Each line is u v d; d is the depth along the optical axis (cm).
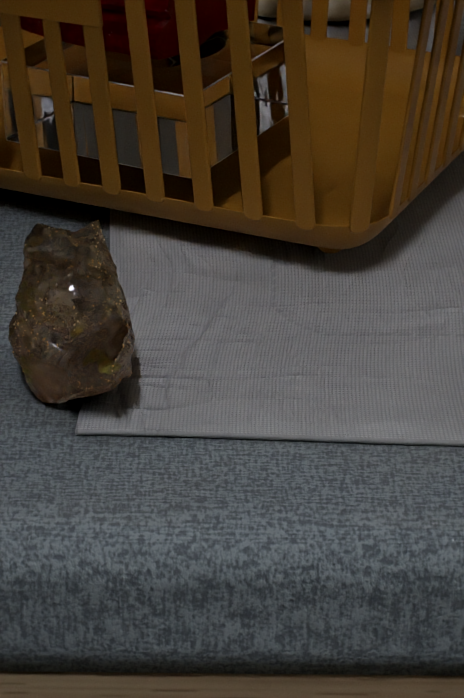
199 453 37.9
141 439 38.4
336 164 48.8
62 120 44.8
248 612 36.1
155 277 44.3
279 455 37.9
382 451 38.1
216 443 38.3
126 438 38.4
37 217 47.5
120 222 46.9
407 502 36.5
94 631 36.2
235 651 36.5
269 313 42.9
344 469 37.5
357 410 39.2
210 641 36.4
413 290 44.1
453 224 47.3
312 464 37.6
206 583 35.9
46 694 37.3
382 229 44.1
